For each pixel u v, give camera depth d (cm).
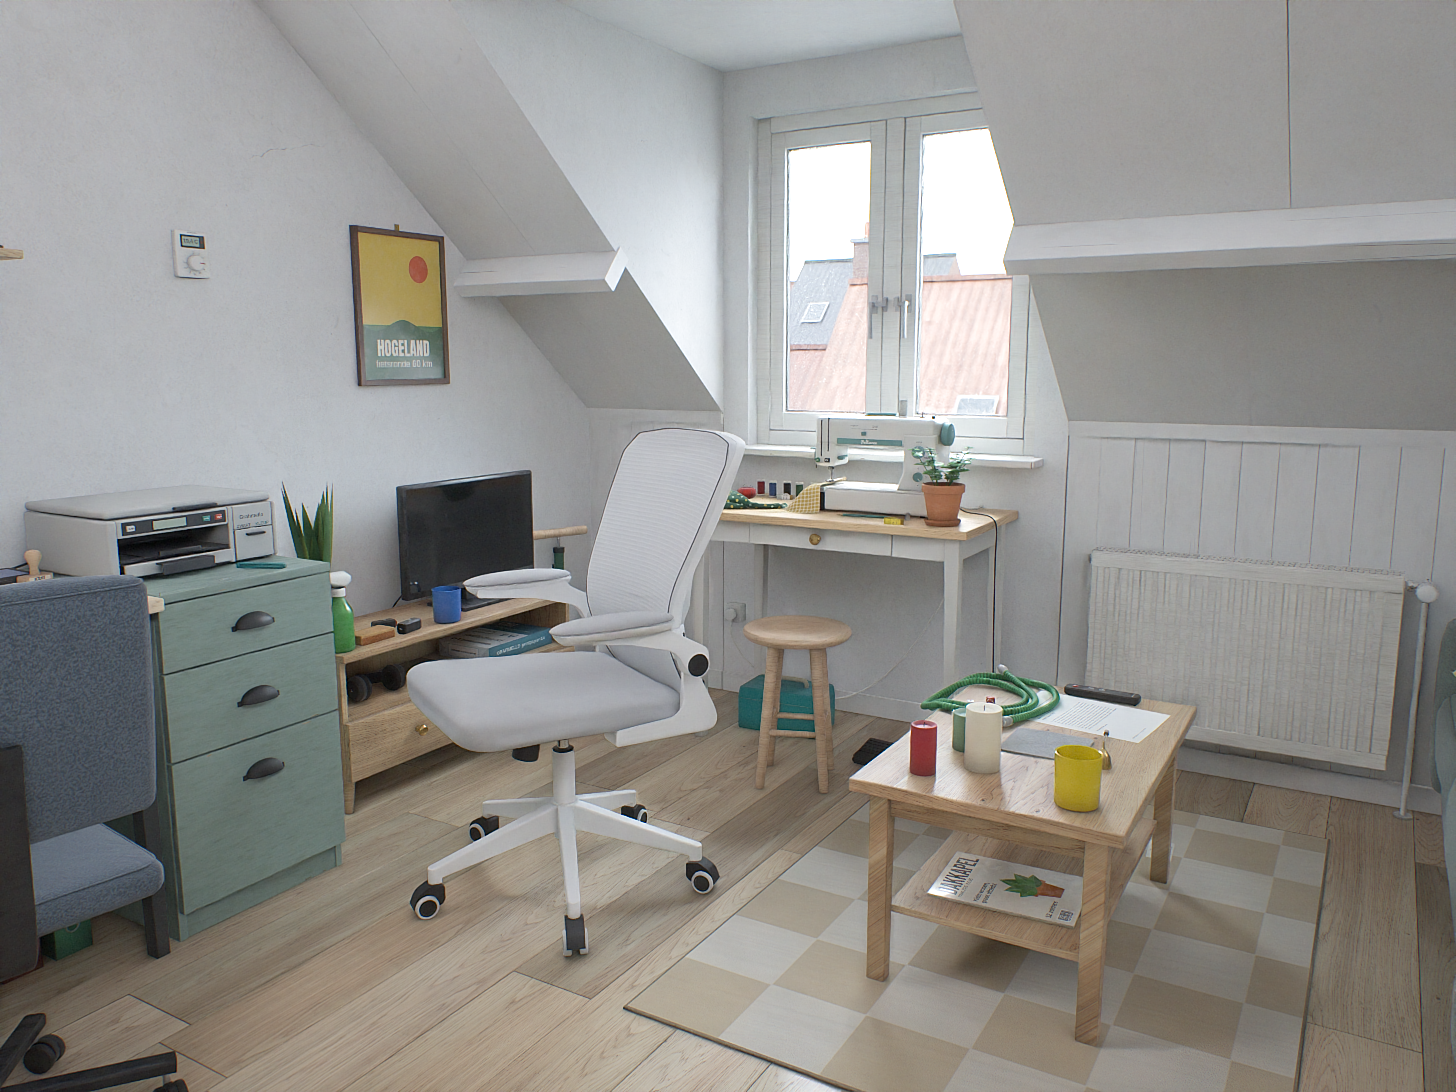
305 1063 190.9
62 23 247.5
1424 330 255.7
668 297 355.6
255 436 298.3
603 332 370.6
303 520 296.9
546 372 398.6
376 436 334.0
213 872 233.8
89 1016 204.9
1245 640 303.1
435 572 329.1
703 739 353.3
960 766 214.1
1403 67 203.7
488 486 345.6
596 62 315.0
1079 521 332.8
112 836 169.0
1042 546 339.5
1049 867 229.6
